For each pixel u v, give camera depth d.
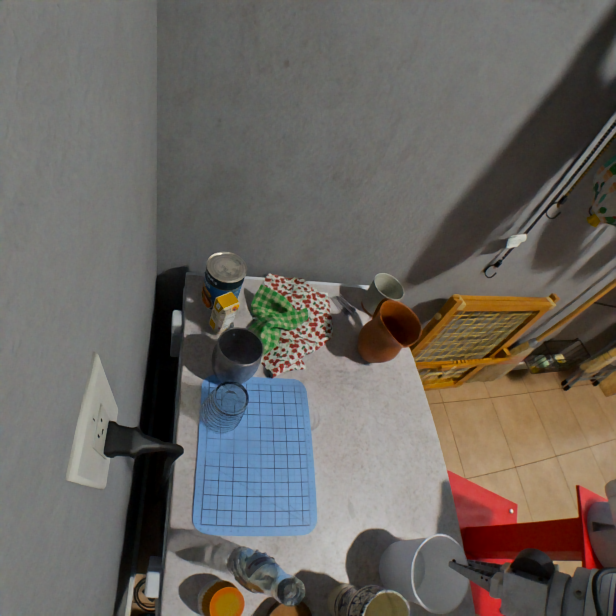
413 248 0.663
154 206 0.621
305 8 0.350
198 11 0.380
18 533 0.095
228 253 0.677
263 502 0.431
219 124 0.520
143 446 0.239
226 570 0.363
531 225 0.512
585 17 0.205
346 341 0.639
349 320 0.677
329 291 0.739
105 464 0.247
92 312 0.205
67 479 0.155
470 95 0.373
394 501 0.402
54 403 0.140
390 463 0.450
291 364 0.591
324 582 0.332
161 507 0.937
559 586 0.133
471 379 1.099
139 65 0.295
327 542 0.375
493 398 1.068
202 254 0.774
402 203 0.575
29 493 0.108
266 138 0.527
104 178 0.207
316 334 0.641
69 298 0.157
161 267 0.827
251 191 0.619
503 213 0.527
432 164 0.491
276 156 0.551
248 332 0.564
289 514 0.413
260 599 0.327
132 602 0.714
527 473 0.793
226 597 0.304
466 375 1.016
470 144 0.437
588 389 0.969
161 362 1.243
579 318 0.772
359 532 0.377
